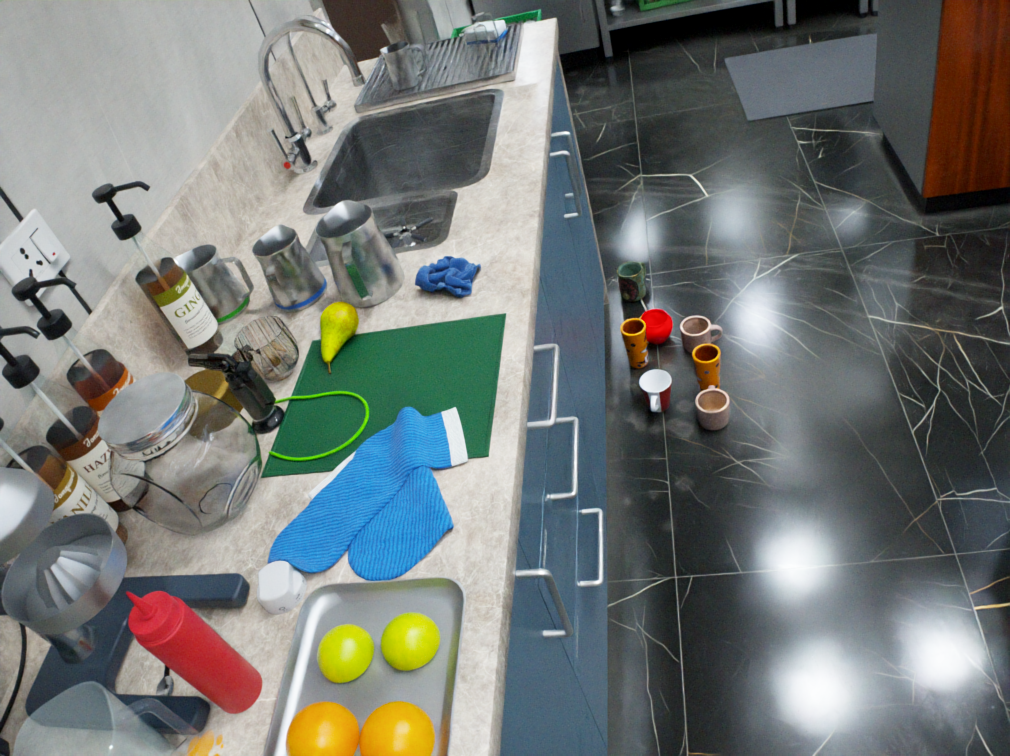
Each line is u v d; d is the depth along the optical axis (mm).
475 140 1790
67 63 1086
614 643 1736
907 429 1943
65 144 1072
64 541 753
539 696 959
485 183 1409
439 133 1785
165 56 1330
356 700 739
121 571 706
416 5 3021
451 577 819
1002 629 1524
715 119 3317
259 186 1579
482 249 1254
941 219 2491
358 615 809
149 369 1182
